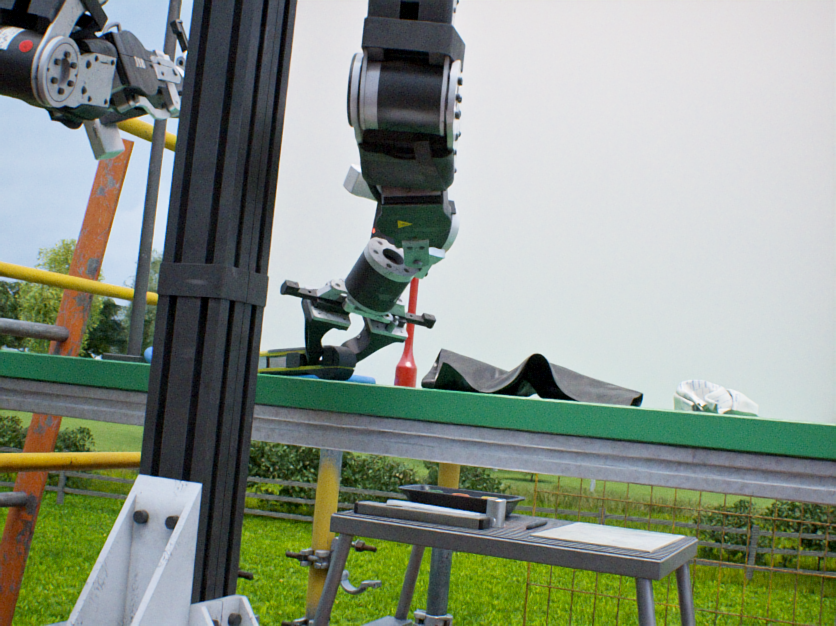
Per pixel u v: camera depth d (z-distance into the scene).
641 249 1.460
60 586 15.010
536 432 0.885
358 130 0.814
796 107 1.400
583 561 1.713
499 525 1.907
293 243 1.672
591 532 1.926
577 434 0.861
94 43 0.893
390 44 0.766
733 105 1.432
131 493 0.794
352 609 15.517
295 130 1.694
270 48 0.832
